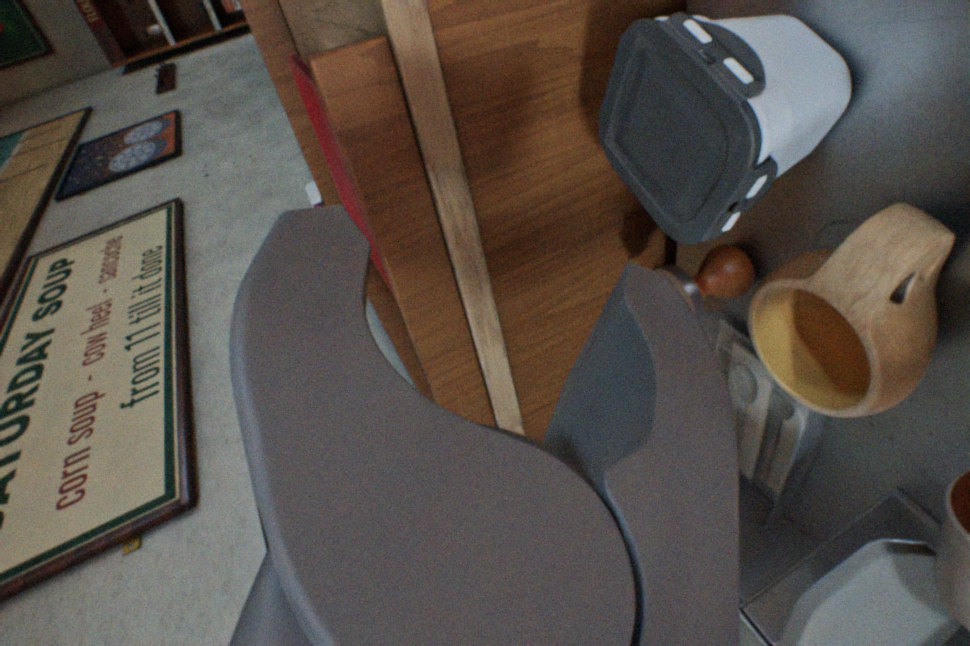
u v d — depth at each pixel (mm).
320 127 822
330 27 514
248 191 1498
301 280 106
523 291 528
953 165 275
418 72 365
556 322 574
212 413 857
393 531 72
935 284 306
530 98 419
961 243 288
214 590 628
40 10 3230
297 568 66
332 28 507
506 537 75
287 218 128
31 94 3431
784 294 370
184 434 807
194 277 1195
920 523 379
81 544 693
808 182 364
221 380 914
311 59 338
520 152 442
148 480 758
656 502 84
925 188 293
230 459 778
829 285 291
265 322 94
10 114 3116
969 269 289
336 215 132
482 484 80
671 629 71
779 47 291
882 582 369
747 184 277
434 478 79
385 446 81
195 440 819
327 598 65
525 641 66
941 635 339
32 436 873
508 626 67
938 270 296
